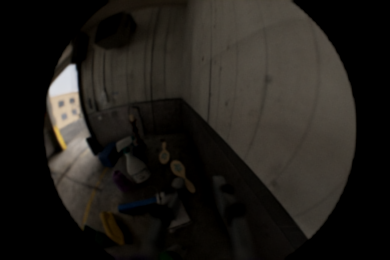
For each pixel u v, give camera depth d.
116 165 0.375
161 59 1.145
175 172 0.396
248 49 0.086
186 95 0.862
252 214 0.094
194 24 0.311
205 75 0.284
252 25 0.053
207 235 0.143
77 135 1.557
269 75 0.072
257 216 0.081
